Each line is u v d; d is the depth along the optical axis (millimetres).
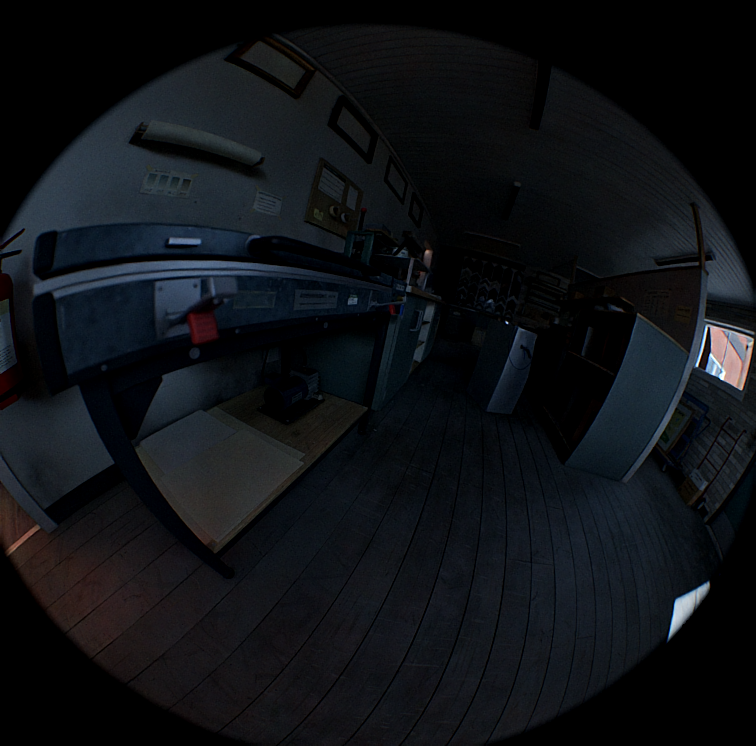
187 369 861
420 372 2539
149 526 479
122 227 81
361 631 374
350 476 1000
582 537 642
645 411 795
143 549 386
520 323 4596
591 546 574
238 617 330
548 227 2043
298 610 412
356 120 776
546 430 1689
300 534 680
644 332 670
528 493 974
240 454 732
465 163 1327
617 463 996
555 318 4546
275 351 1346
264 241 222
